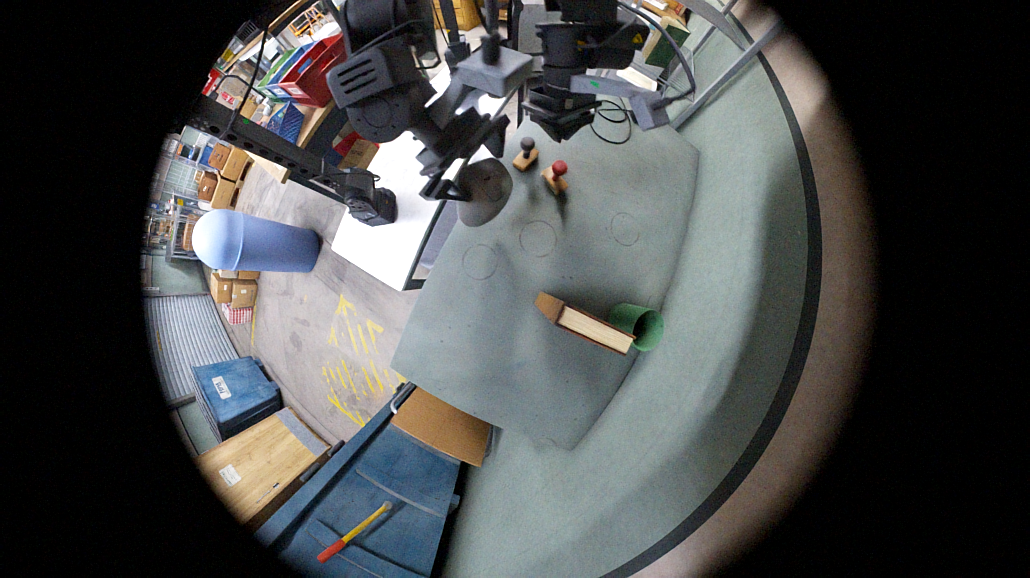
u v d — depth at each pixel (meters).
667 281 0.379
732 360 0.166
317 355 1.302
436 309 0.376
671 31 0.247
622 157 0.390
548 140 0.390
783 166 0.129
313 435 1.183
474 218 0.270
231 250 0.522
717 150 0.316
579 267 0.380
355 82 0.073
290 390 1.275
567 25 0.104
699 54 0.413
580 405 0.368
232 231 0.514
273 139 0.129
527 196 0.385
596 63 0.142
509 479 0.485
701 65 0.401
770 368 0.106
